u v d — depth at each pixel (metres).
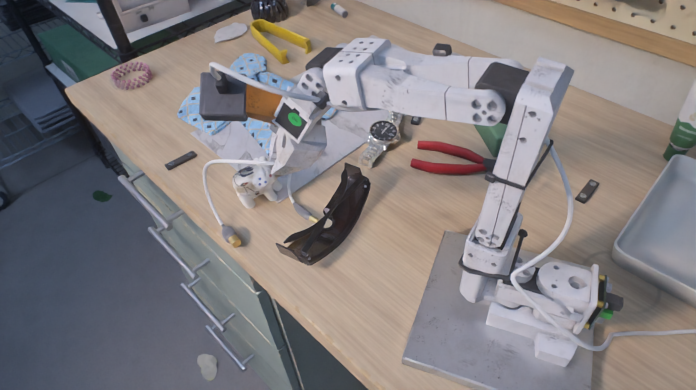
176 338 1.448
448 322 0.456
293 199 0.587
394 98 0.323
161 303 1.535
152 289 1.574
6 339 1.466
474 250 0.384
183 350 1.420
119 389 1.344
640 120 0.681
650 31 0.607
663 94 0.663
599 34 0.652
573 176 0.607
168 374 1.370
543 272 0.405
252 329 0.899
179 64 0.835
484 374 0.420
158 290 1.570
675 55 0.599
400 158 0.643
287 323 0.783
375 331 0.467
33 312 1.529
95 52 1.447
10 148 2.120
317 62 0.355
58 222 1.798
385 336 0.463
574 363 0.424
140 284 1.589
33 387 1.357
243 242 0.551
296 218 0.574
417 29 0.893
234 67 0.807
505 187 0.323
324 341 0.476
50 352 1.430
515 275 0.382
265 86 0.325
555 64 0.292
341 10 0.928
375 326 0.471
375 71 0.329
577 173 0.611
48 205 1.863
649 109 0.689
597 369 0.433
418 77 0.320
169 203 0.789
